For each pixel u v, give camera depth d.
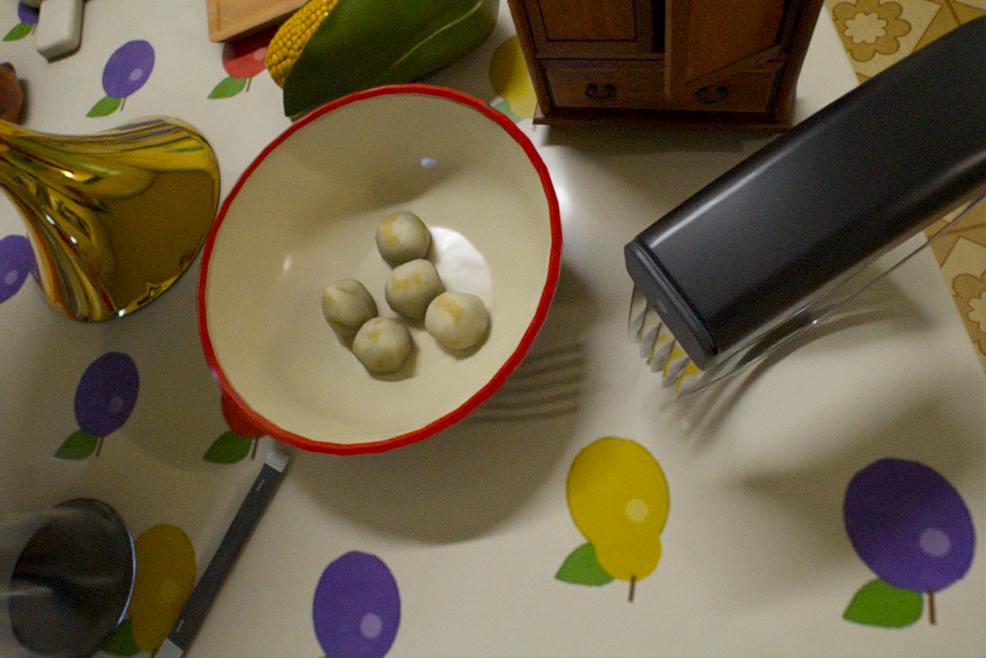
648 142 0.296
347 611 0.265
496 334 0.276
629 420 0.260
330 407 0.271
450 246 0.303
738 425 0.248
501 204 0.286
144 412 0.322
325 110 0.274
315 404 0.270
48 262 0.337
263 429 0.234
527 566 0.252
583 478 0.257
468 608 0.253
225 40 0.377
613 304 0.276
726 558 0.235
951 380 0.234
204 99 0.380
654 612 0.236
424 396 0.273
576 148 0.305
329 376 0.285
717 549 0.237
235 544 0.281
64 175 0.310
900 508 0.226
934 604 0.215
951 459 0.227
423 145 0.292
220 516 0.294
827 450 0.238
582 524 0.252
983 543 0.217
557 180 0.302
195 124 0.376
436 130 0.282
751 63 0.229
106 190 0.323
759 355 0.254
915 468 0.229
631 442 0.257
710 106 0.263
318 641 0.265
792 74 0.236
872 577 0.222
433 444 0.278
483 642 0.248
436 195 0.304
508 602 0.250
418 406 0.269
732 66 0.227
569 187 0.299
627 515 0.249
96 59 0.418
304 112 0.341
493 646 0.247
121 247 0.331
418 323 0.295
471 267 0.297
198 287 0.261
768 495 0.238
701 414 0.253
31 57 0.436
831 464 0.236
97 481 0.317
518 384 0.276
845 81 0.280
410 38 0.298
